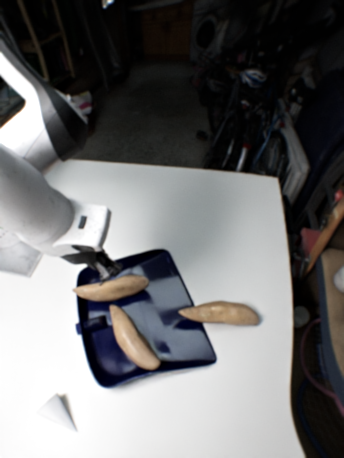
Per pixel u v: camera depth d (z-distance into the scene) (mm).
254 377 542
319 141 1318
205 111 3201
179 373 569
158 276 719
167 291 689
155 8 4294
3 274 781
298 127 1671
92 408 539
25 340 647
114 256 783
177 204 894
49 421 521
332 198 1135
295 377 853
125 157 2699
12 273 766
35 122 316
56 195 344
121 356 593
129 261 734
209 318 598
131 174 1020
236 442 461
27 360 615
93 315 661
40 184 309
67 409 539
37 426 513
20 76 305
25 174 288
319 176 1402
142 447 477
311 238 912
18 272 759
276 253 735
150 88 3834
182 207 883
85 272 715
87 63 3518
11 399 553
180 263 746
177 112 3226
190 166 2507
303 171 1400
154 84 3944
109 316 655
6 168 266
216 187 928
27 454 481
